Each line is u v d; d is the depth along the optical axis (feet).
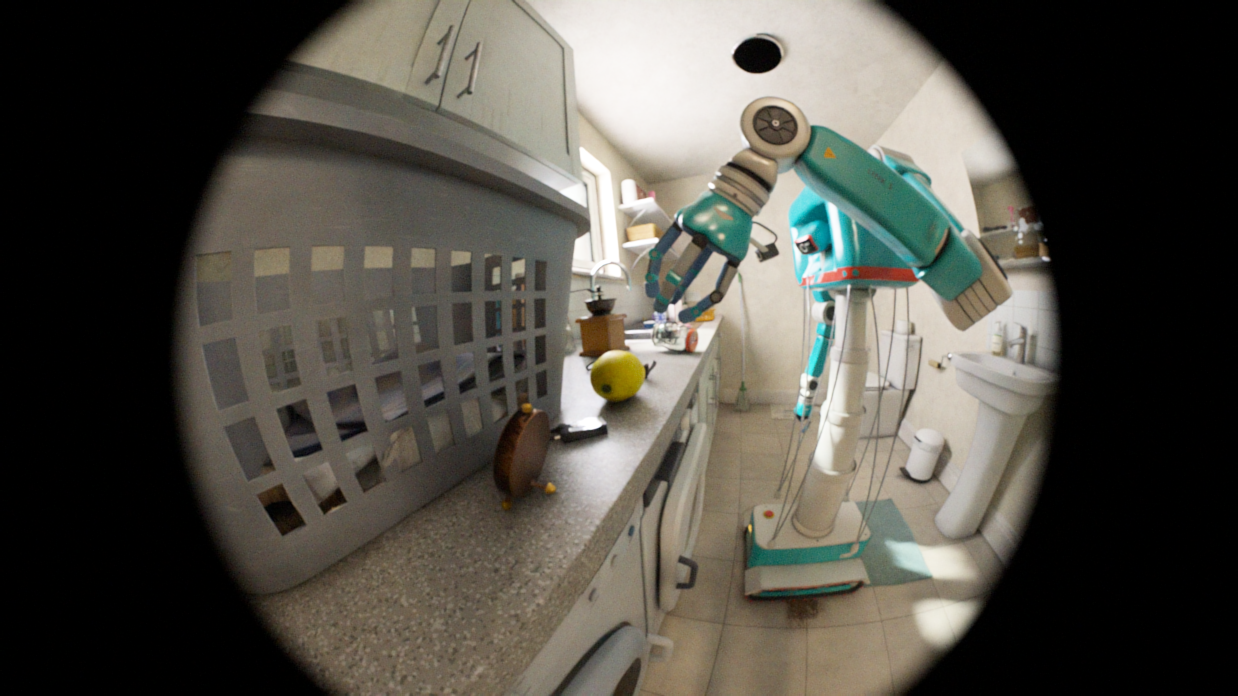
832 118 3.076
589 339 2.515
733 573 2.528
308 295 0.251
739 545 2.975
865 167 0.406
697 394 2.814
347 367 1.273
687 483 1.688
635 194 5.519
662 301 0.877
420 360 0.509
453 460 0.613
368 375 0.389
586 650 0.646
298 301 0.235
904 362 3.671
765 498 3.806
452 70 0.804
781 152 0.510
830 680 0.708
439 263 0.515
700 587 2.434
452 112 0.931
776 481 4.163
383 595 0.236
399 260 0.418
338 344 0.876
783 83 2.572
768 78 2.557
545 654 0.437
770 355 7.523
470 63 0.885
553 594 0.333
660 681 1.293
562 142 1.963
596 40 2.088
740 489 4.207
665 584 1.546
